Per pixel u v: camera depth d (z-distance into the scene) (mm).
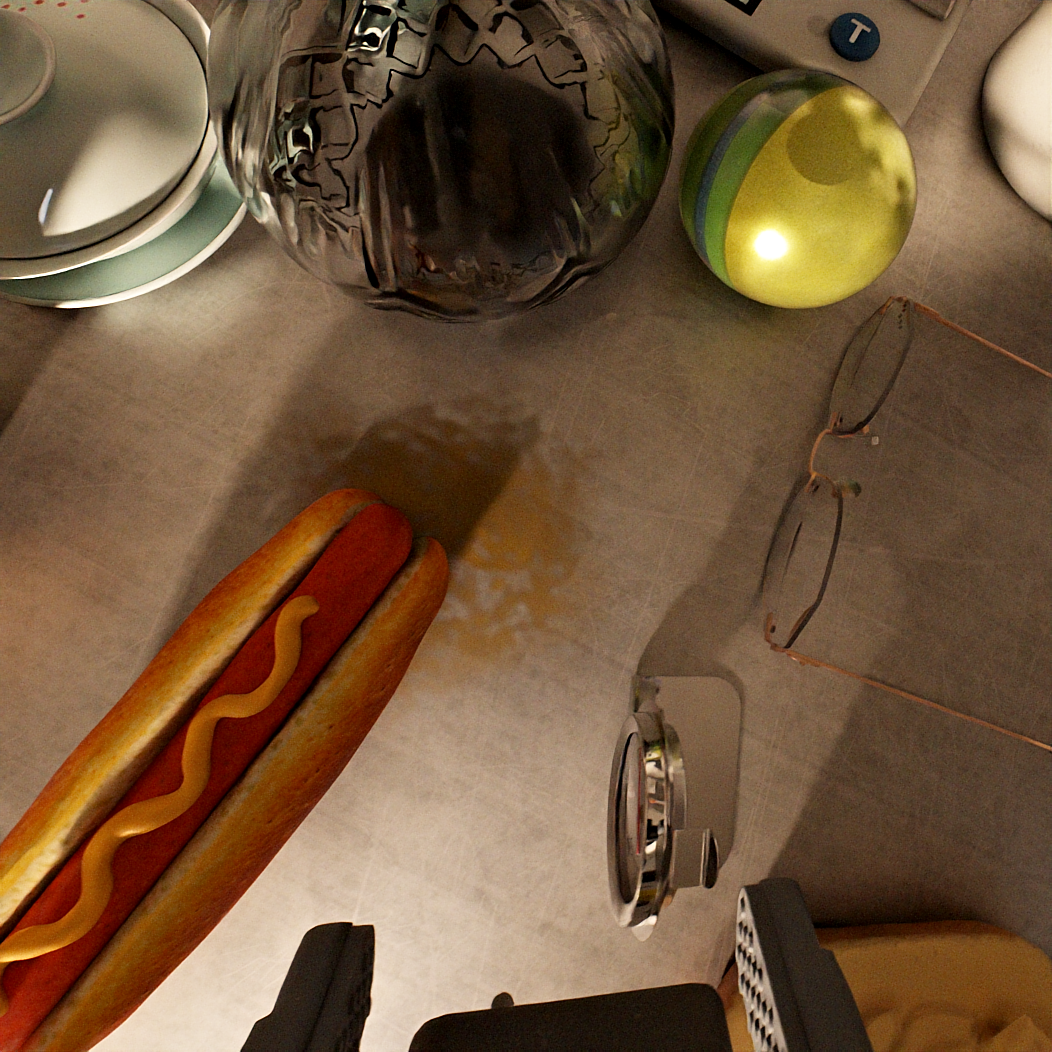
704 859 213
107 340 265
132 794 205
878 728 296
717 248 267
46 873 195
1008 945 263
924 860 289
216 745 209
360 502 240
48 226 229
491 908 252
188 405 266
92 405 259
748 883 273
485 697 267
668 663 284
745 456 310
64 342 262
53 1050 186
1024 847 299
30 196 226
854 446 321
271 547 232
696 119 340
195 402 267
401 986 241
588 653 279
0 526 244
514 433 291
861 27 339
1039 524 333
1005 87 354
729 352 318
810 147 256
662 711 279
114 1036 220
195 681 213
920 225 354
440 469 281
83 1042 190
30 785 230
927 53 349
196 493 261
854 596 307
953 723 304
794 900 150
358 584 225
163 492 258
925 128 367
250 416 270
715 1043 84
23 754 232
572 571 284
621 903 232
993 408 341
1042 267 364
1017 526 330
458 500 280
